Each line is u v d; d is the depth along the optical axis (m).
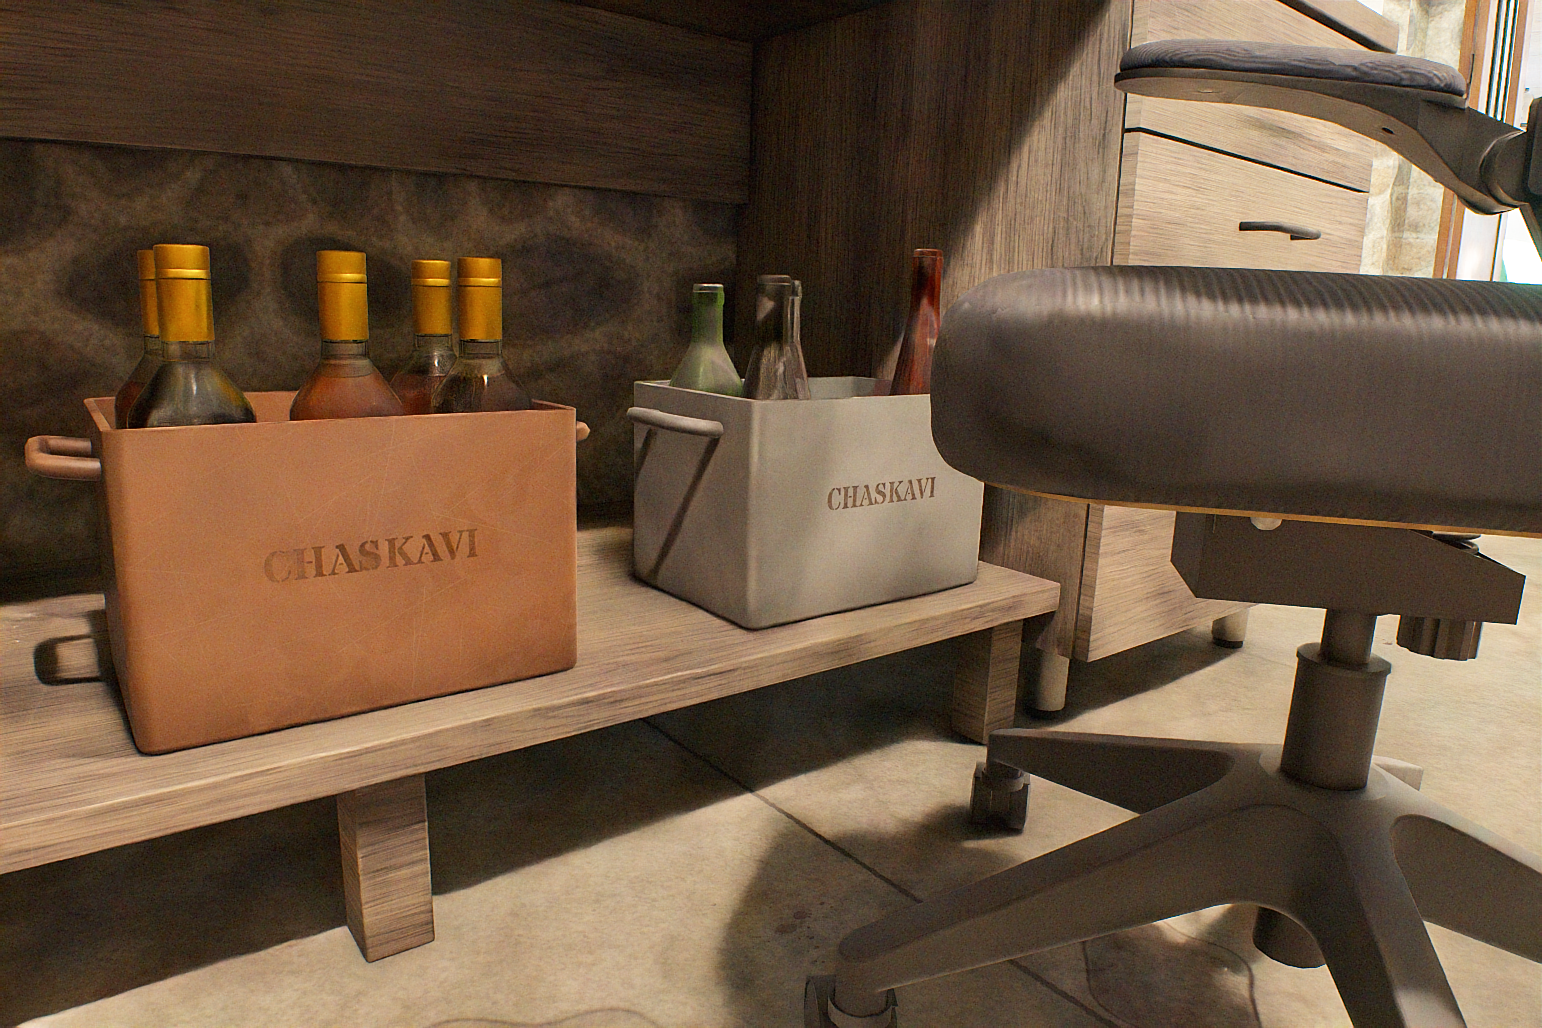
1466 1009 0.653
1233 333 0.339
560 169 1.223
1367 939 0.488
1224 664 1.342
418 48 1.091
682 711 1.131
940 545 0.985
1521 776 1.014
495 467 0.682
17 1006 0.606
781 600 0.868
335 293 0.634
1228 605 1.215
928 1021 0.643
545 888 0.777
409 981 0.660
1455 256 2.688
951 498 0.982
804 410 0.844
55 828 0.514
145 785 0.548
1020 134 1.030
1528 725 1.150
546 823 0.876
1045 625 1.073
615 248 1.363
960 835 0.881
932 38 1.110
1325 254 1.210
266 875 0.773
